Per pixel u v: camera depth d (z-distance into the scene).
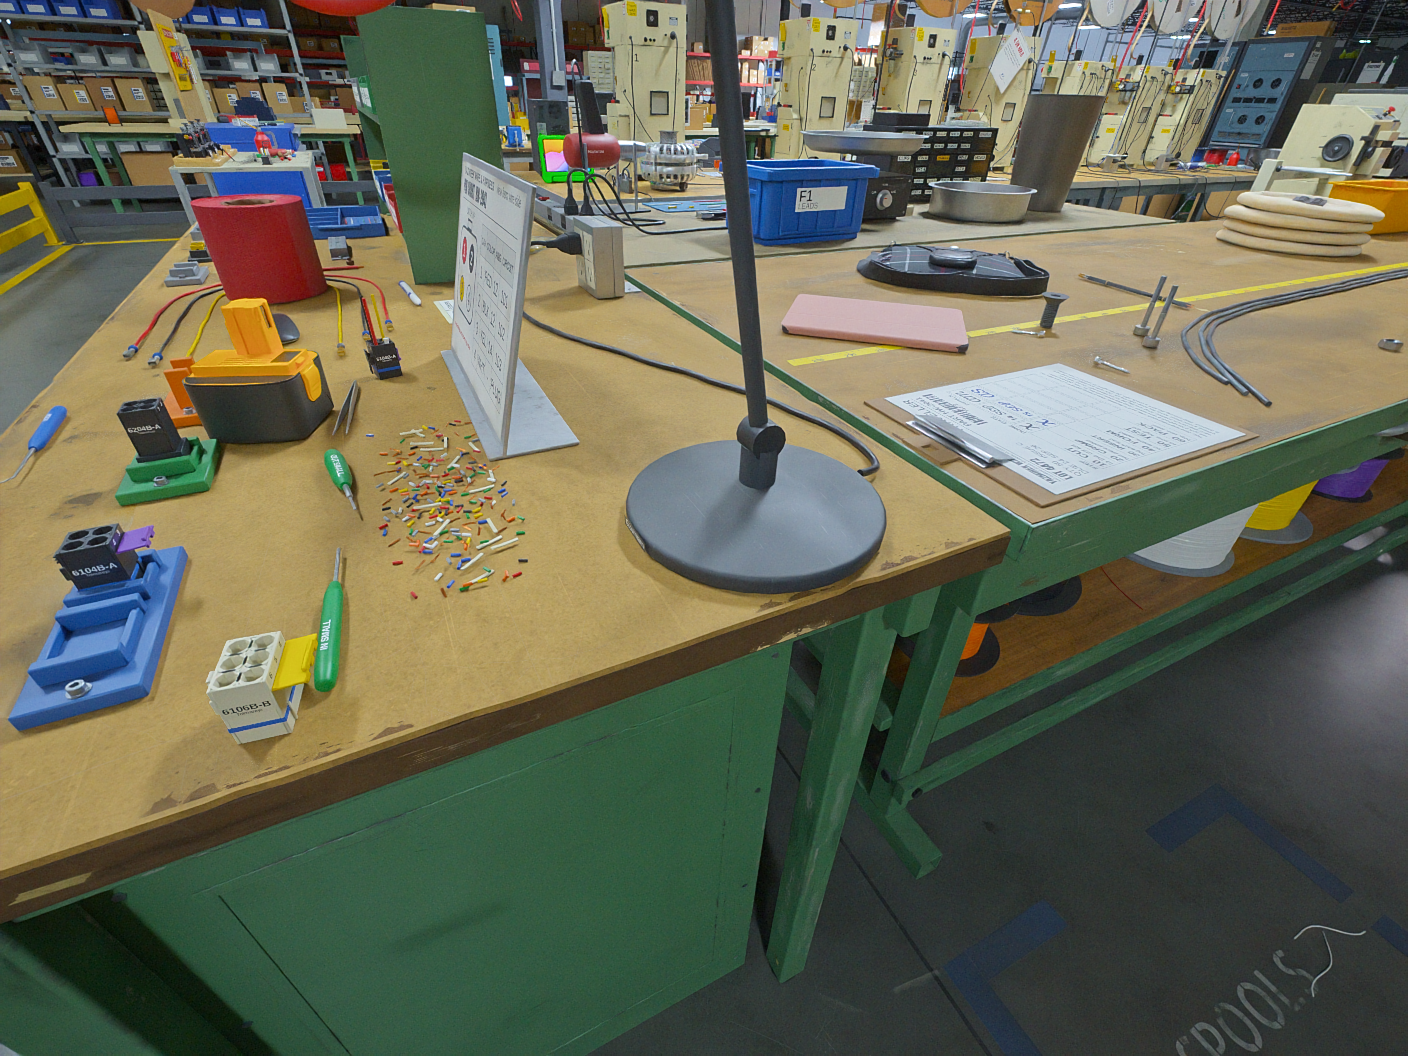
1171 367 0.795
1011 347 0.844
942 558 0.457
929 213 1.834
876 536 0.445
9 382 2.827
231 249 0.870
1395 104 4.074
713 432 0.608
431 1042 0.686
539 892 0.628
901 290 1.084
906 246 1.336
